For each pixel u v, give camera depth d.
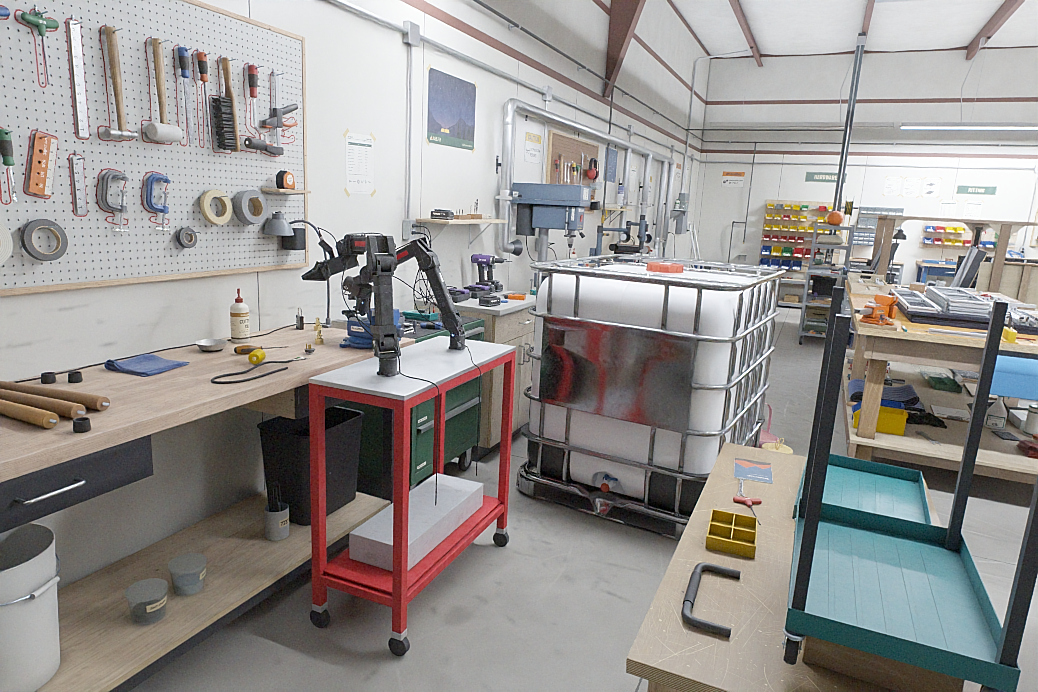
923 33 8.978
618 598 2.587
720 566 1.851
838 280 10.850
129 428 1.644
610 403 3.095
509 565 2.781
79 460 1.586
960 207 10.000
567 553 2.900
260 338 2.648
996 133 9.673
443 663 2.176
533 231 4.876
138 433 1.668
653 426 3.004
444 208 4.019
